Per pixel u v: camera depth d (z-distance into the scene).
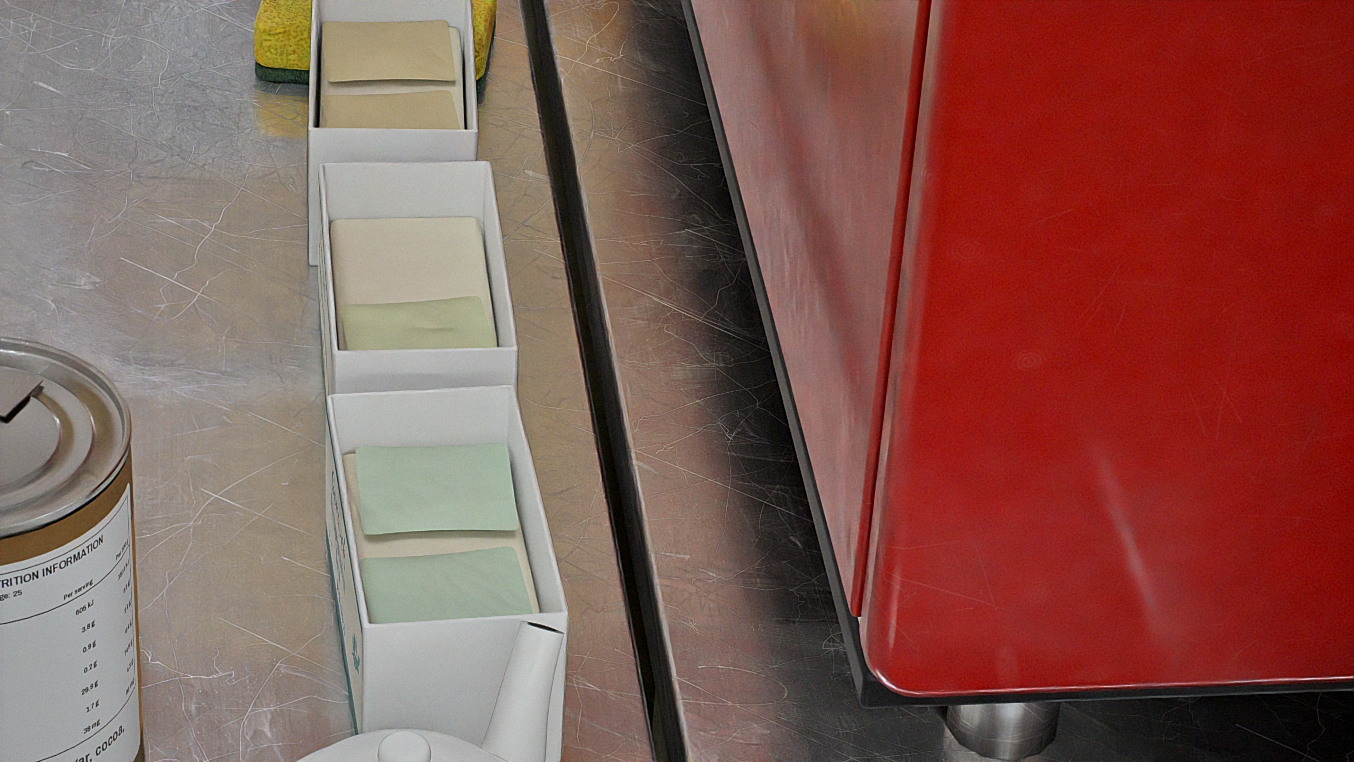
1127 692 1.201
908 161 1.079
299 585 1.310
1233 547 1.153
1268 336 1.103
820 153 1.221
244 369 1.425
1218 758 1.258
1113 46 1.032
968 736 1.251
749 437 1.407
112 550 1.132
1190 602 1.165
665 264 1.510
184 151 1.564
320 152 1.459
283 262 1.493
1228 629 1.174
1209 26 1.032
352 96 1.511
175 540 1.329
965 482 1.122
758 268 1.393
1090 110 1.044
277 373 1.424
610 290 1.490
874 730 1.260
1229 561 1.156
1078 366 1.101
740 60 1.398
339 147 1.458
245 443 1.383
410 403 1.301
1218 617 1.170
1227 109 1.050
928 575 1.143
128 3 1.673
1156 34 1.032
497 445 1.306
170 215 1.519
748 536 1.352
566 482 1.374
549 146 1.933
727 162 1.466
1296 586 1.166
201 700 1.252
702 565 1.335
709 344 1.460
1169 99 1.046
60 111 1.586
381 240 1.428
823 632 1.305
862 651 1.194
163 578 1.309
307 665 1.272
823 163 1.215
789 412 1.323
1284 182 1.069
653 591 1.323
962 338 1.088
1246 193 1.069
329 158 1.461
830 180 1.202
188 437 1.384
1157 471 1.130
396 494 1.273
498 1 1.696
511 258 1.506
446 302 1.381
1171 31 1.032
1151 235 1.074
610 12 1.694
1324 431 1.129
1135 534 1.144
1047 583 1.152
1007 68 1.032
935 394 1.100
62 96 1.598
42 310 1.452
